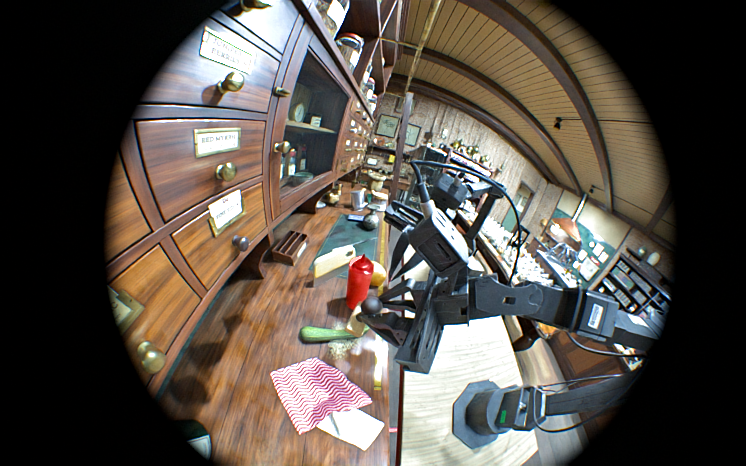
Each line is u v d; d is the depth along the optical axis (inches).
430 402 7.56
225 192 4.18
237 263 6.05
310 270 17.46
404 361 3.65
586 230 55.32
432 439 4.01
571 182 57.82
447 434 4.30
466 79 41.28
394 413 20.67
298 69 4.20
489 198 19.08
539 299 3.11
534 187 114.08
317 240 22.69
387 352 11.71
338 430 3.76
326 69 6.76
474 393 7.82
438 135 97.84
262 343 7.73
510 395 4.89
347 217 31.48
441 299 5.07
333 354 10.06
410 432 4.77
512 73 19.93
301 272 16.66
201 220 2.89
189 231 2.23
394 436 14.05
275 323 10.08
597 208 41.32
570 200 74.89
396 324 5.41
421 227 4.14
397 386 28.78
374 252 24.29
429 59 31.90
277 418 2.95
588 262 49.17
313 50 3.72
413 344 4.48
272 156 7.33
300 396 5.41
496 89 34.48
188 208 2.03
